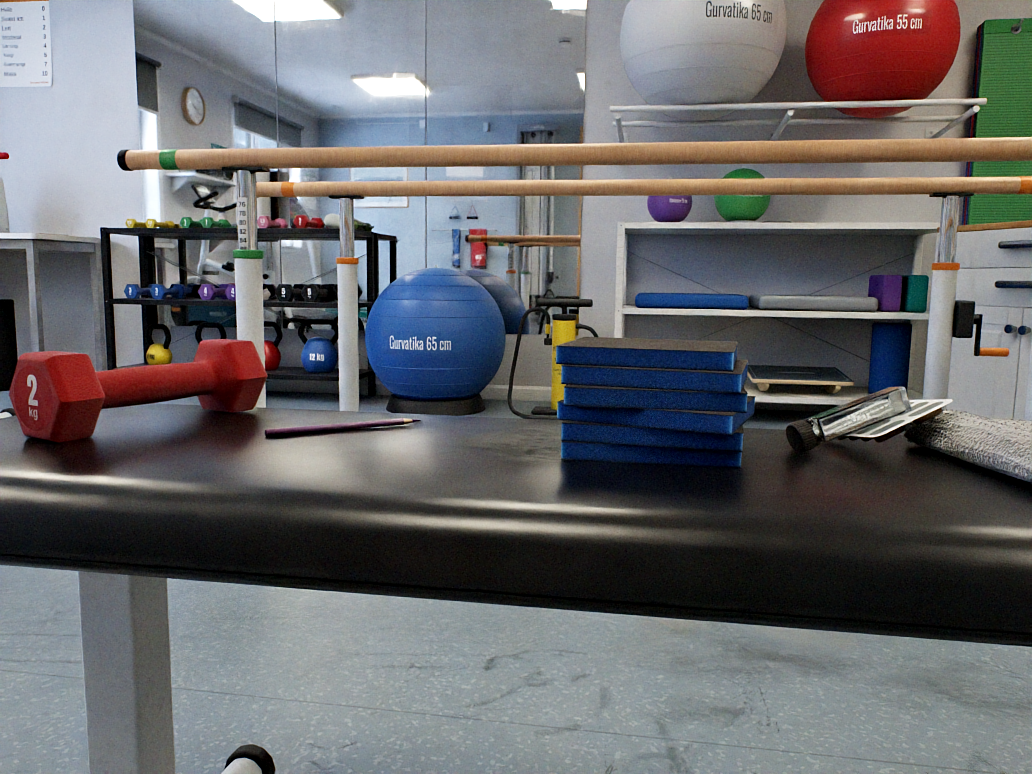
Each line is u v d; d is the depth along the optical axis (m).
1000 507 0.456
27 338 4.348
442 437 0.624
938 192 2.164
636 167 3.714
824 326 3.665
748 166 3.633
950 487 0.493
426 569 0.451
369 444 0.596
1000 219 3.387
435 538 0.453
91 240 4.021
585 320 3.840
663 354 0.544
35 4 4.100
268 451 0.573
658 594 0.430
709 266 3.715
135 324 4.232
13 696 1.121
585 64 3.695
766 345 3.717
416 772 0.960
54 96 4.148
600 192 2.305
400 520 0.462
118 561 0.483
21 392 0.597
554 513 0.456
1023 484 0.501
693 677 1.200
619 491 0.486
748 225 3.235
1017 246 2.560
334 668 1.213
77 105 4.133
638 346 0.566
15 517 0.495
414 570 0.452
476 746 1.015
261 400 1.894
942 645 1.317
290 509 0.474
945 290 2.175
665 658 1.259
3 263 4.316
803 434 0.576
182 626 1.351
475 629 1.354
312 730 1.046
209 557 0.472
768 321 3.702
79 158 4.168
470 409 3.500
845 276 3.623
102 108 4.112
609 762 0.985
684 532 0.438
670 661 1.249
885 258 3.586
